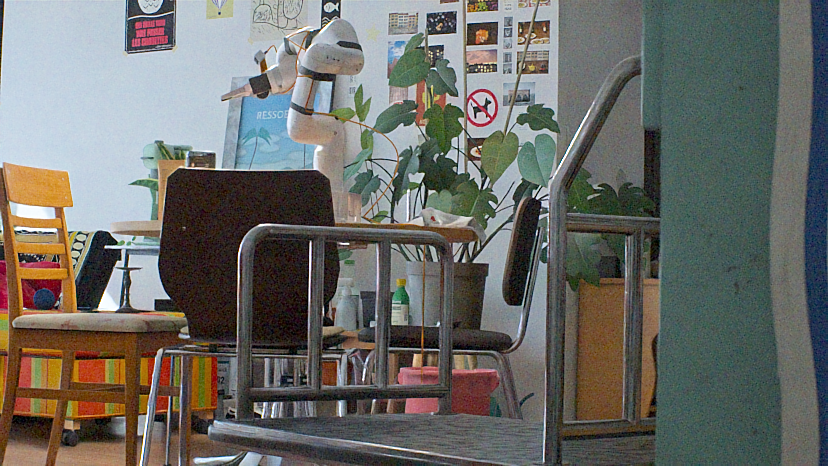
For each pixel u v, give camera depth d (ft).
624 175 23.106
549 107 21.387
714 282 3.383
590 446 10.233
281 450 10.840
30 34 26.137
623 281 21.484
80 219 25.435
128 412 15.428
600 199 19.085
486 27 21.894
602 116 9.055
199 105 24.310
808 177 3.083
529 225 15.312
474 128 21.943
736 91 3.371
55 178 16.949
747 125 3.357
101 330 15.509
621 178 23.024
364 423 11.691
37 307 21.088
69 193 17.088
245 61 23.907
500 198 21.710
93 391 15.586
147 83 24.837
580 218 9.217
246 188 13.478
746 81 3.360
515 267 15.166
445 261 12.679
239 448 11.316
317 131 15.235
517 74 21.637
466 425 11.686
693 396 3.397
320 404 23.043
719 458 3.363
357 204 15.436
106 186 25.183
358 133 22.871
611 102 9.043
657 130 3.531
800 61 3.097
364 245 16.798
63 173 17.069
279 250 13.534
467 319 20.131
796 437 3.088
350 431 11.019
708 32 3.406
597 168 22.390
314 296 11.985
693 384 3.398
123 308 20.402
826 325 3.062
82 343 15.627
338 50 15.095
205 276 13.615
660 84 3.497
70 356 16.923
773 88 3.330
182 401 14.963
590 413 21.701
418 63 20.681
